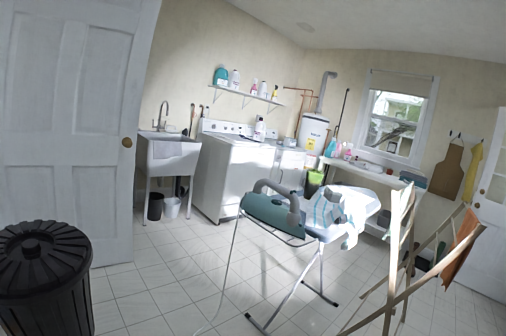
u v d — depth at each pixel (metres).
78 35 0.896
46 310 0.543
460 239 0.779
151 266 1.540
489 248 1.644
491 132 1.796
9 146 0.820
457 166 2.080
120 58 1.089
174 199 2.444
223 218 2.442
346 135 3.202
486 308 1.426
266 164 2.609
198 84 2.578
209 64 2.583
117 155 1.252
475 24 1.317
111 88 1.114
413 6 1.513
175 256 1.734
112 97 1.134
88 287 0.778
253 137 2.953
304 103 3.726
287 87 3.540
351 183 3.159
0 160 0.801
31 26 0.727
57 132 0.981
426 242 1.261
